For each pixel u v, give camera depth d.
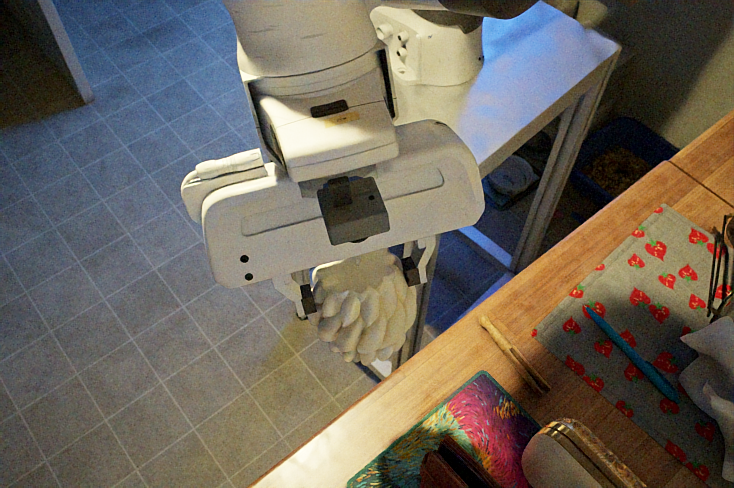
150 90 2.234
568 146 1.286
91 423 1.604
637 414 0.695
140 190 1.999
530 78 1.066
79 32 2.391
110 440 1.582
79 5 2.475
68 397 1.639
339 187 0.378
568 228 1.946
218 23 2.431
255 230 0.455
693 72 1.825
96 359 1.695
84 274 1.834
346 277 0.507
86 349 1.710
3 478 1.529
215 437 1.590
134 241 1.897
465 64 1.037
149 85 2.247
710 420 0.693
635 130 2.061
